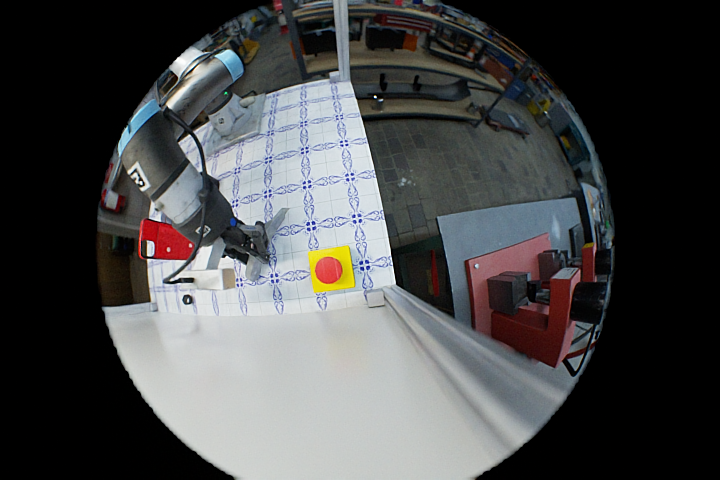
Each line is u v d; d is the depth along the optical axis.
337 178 0.318
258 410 0.061
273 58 1.436
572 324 0.101
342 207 0.312
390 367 0.104
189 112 0.095
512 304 0.245
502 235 0.356
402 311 0.153
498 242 0.354
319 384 0.093
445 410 0.052
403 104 1.112
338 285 0.247
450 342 0.077
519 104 1.371
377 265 0.302
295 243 0.307
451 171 1.210
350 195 0.314
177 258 0.243
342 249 0.251
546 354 0.132
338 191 0.315
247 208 0.314
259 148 0.327
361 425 0.055
